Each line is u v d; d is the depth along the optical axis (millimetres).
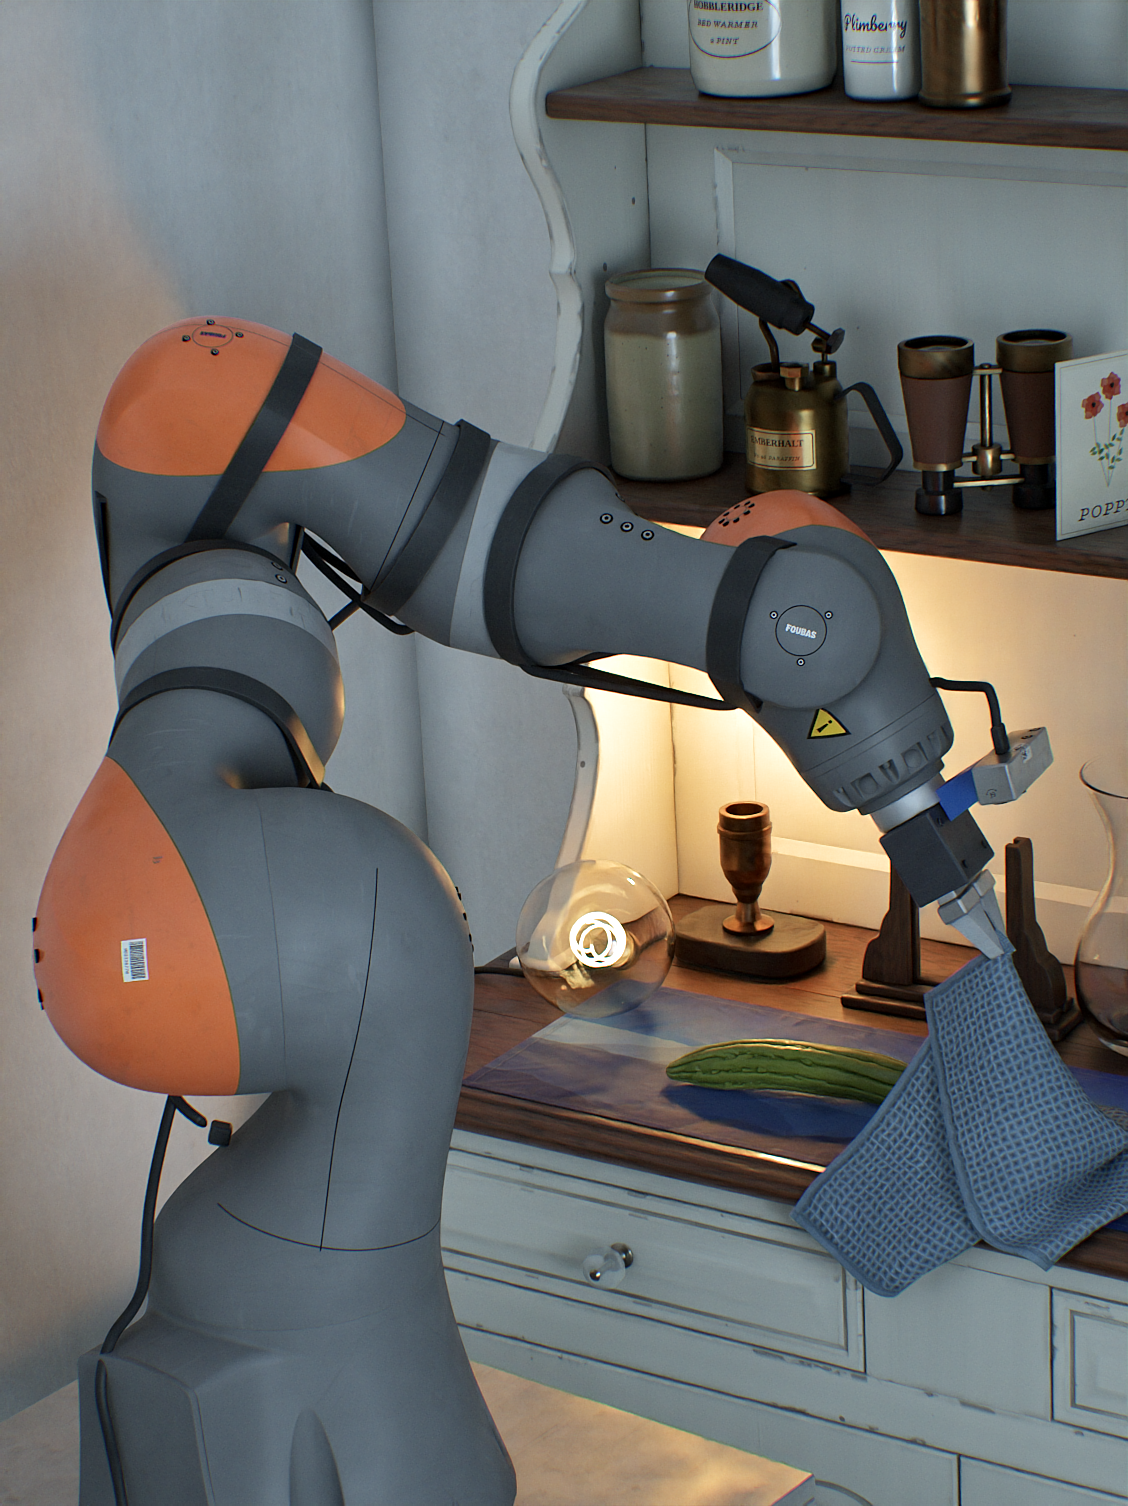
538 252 2942
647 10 2775
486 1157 2677
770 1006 2780
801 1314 2556
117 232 2739
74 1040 2113
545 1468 2303
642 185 2817
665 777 2963
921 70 2553
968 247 2699
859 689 2391
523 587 2391
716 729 2935
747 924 2852
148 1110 2912
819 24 2610
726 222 2798
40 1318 2836
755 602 2350
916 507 2653
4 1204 2783
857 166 2725
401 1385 2180
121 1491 2156
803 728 2408
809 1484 2278
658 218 2824
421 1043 2127
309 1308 2146
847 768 2407
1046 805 2803
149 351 2395
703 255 2812
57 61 2659
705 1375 2624
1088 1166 2431
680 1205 2591
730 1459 2302
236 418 2368
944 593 2796
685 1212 2589
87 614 2769
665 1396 2649
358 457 2380
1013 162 2650
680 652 2368
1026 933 2697
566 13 2715
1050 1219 2418
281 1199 2148
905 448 2767
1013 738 2437
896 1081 2578
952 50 2521
